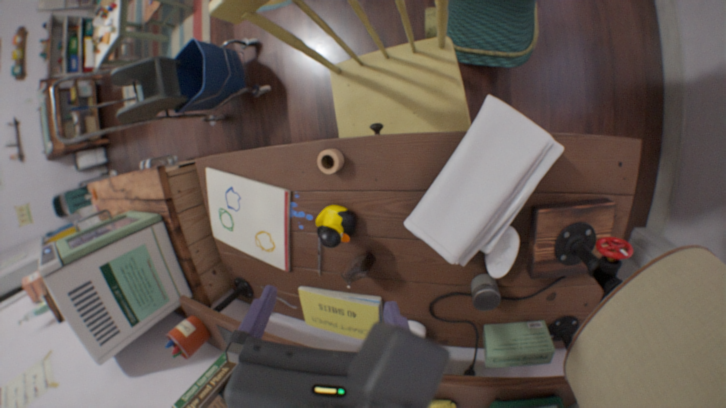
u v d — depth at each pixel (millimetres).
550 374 351
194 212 653
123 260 436
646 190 712
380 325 76
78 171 2131
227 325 410
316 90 1143
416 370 59
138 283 470
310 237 499
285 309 617
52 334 383
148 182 559
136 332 437
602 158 268
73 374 293
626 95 644
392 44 955
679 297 70
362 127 683
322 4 977
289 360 119
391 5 890
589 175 284
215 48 928
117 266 418
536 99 827
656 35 466
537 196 327
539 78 792
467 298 424
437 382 59
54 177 1762
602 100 705
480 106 925
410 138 369
